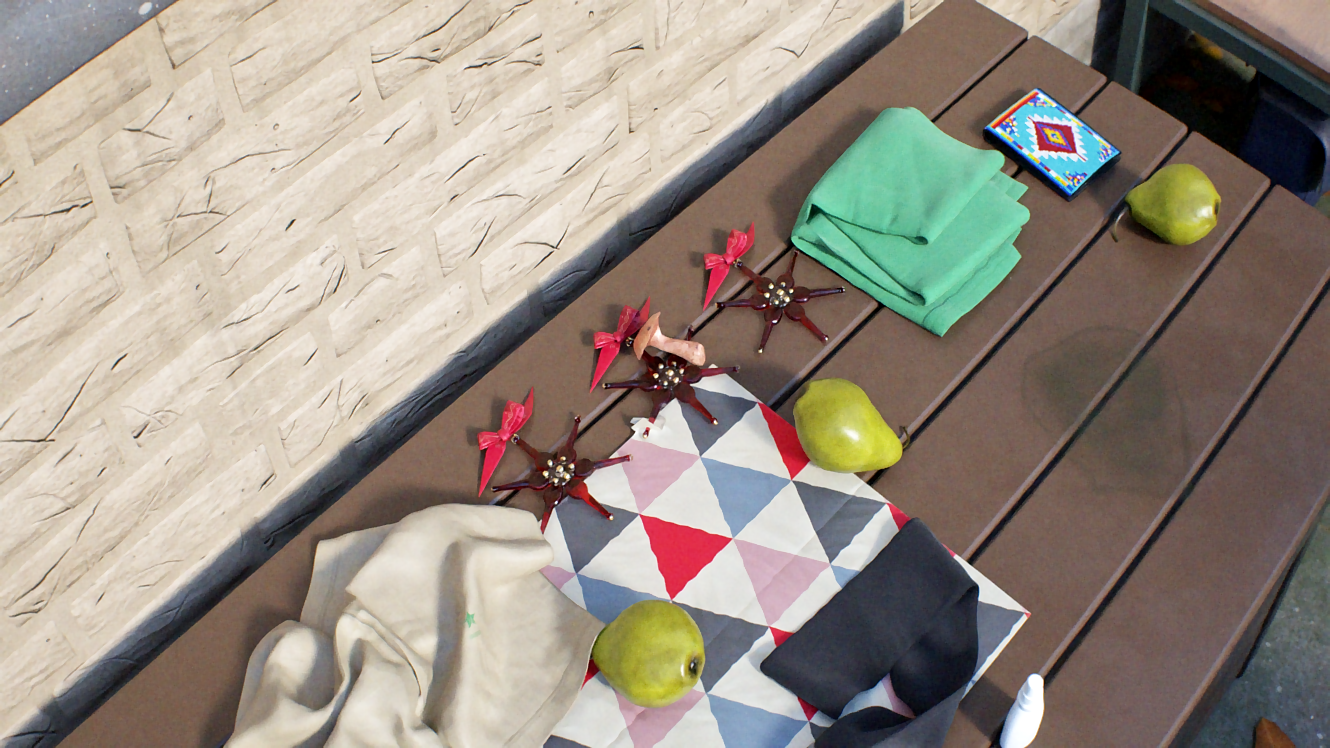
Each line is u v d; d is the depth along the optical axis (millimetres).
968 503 1064
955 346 1158
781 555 1041
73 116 820
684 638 935
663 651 930
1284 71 1776
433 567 1020
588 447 1113
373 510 1085
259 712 941
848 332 1177
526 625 1012
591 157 1249
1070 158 1271
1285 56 1780
